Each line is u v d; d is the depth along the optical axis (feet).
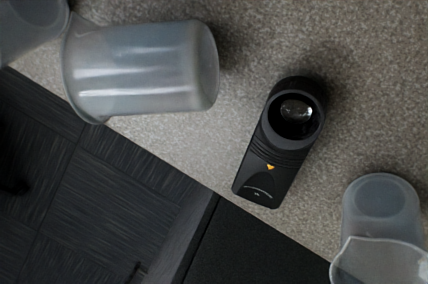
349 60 1.026
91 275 6.710
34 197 5.975
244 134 1.193
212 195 3.183
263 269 2.958
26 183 5.852
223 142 1.220
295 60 1.050
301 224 1.333
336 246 1.357
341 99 1.084
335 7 0.966
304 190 1.260
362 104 1.081
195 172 1.298
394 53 0.997
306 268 3.197
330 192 1.247
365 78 1.043
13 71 4.893
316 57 1.036
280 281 2.969
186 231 3.284
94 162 5.420
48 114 5.137
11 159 5.656
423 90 1.033
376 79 1.039
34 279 7.050
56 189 5.809
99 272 6.631
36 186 5.848
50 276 6.923
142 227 5.907
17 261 6.865
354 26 0.981
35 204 6.050
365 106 1.082
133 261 6.338
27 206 6.104
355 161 1.175
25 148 5.504
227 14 1.019
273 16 1.002
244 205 1.334
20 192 5.741
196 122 1.200
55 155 5.476
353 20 0.974
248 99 1.131
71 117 5.099
